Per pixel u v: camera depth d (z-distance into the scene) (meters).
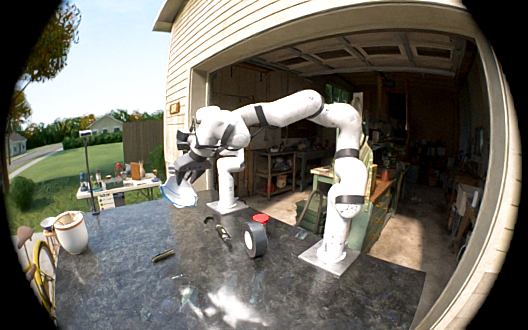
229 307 0.509
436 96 4.773
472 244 0.530
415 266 1.619
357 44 1.746
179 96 2.440
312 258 0.759
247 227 0.787
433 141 5.190
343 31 0.996
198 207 1.285
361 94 1.500
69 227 0.517
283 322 0.453
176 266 0.682
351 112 0.591
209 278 0.640
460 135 4.117
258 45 1.459
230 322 0.448
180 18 2.428
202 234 0.952
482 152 1.887
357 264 0.701
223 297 0.552
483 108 1.641
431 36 1.014
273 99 4.350
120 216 1.024
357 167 0.587
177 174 0.620
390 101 6.432
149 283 0.554
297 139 5.145
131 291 0.486
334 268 0.681
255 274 0.681
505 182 0.286
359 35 1.577
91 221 0.881
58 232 0.476
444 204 3.213
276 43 1.405
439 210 2.962
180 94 2.415
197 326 0.415
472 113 2.506
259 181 4.323
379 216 1.956
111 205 1.934
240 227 1.049
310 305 0.516
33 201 2.220
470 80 2.215
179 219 1.092
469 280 0.387
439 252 1.705
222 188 1.256
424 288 1.226
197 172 0.689
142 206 1.217
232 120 0.619
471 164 2.149
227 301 0.535
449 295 0.537
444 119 4.706
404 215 3.000
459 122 4.211
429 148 5.104
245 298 0.554
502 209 0.292
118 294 0.449
